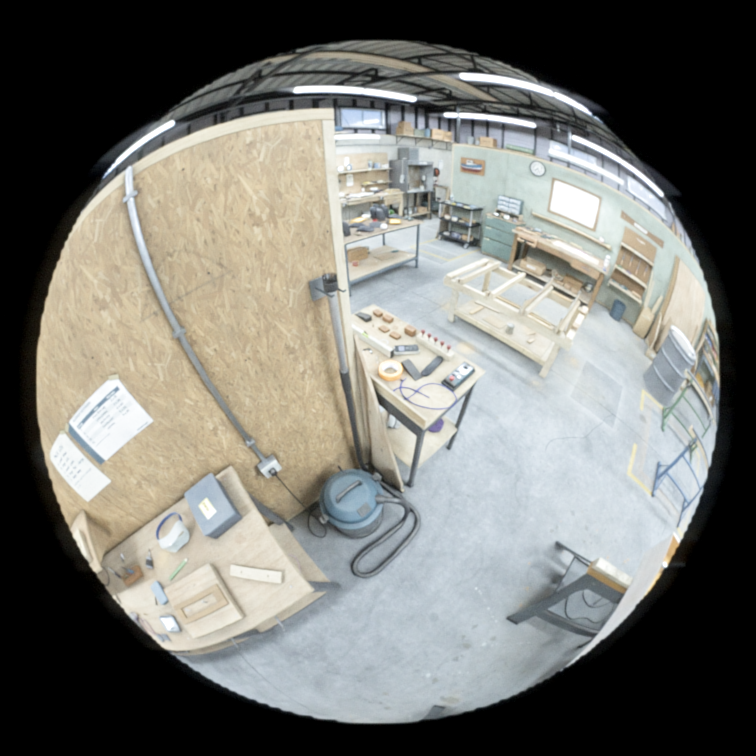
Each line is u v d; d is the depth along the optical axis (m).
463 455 1.936
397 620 1.168
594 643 0.291
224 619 0.521
